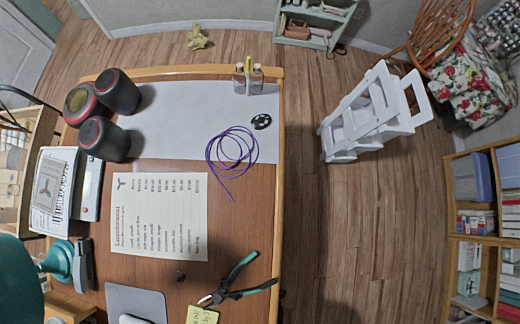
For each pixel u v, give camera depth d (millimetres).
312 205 1186
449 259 1158
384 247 1167
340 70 1398
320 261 1126
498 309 649
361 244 1161
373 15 1104
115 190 413
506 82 673
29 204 335
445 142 1384
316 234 1155
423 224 1220
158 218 411
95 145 315
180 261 398
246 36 1395
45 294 306
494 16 624
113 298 358
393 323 1061
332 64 1403
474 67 639
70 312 285
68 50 1285
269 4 1158
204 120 458
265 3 1150
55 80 1216
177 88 469
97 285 363
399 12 1007
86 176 385
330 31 1300
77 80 1229
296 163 1226
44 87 1196
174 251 401
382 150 1296
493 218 899
